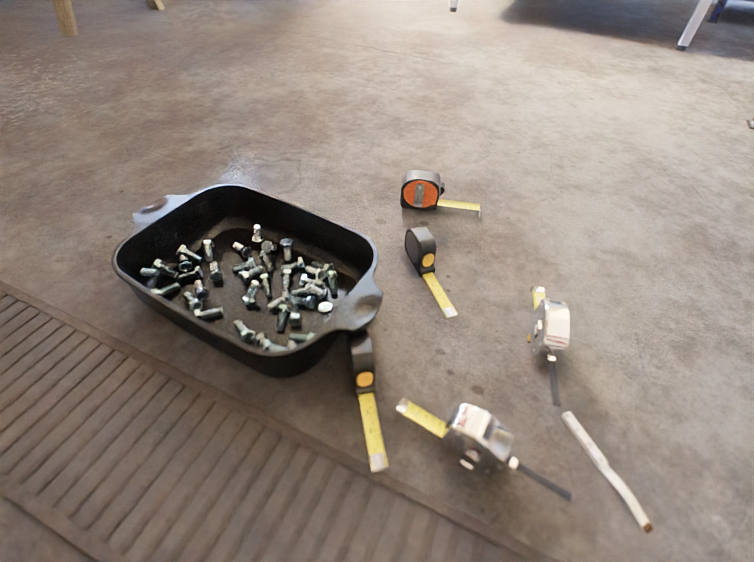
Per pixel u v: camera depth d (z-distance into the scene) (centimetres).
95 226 76.3
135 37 150.3
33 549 41.5
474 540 43.5
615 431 52.7
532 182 92.9
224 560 41.2
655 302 68.7
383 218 81.5
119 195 83.2
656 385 57.6
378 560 42.0
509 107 120.7
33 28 152.7
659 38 176.8
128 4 180.1
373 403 53.3
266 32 161.2
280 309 61.6
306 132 105.0
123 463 47.5
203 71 130.4
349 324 52.3
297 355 50.5
